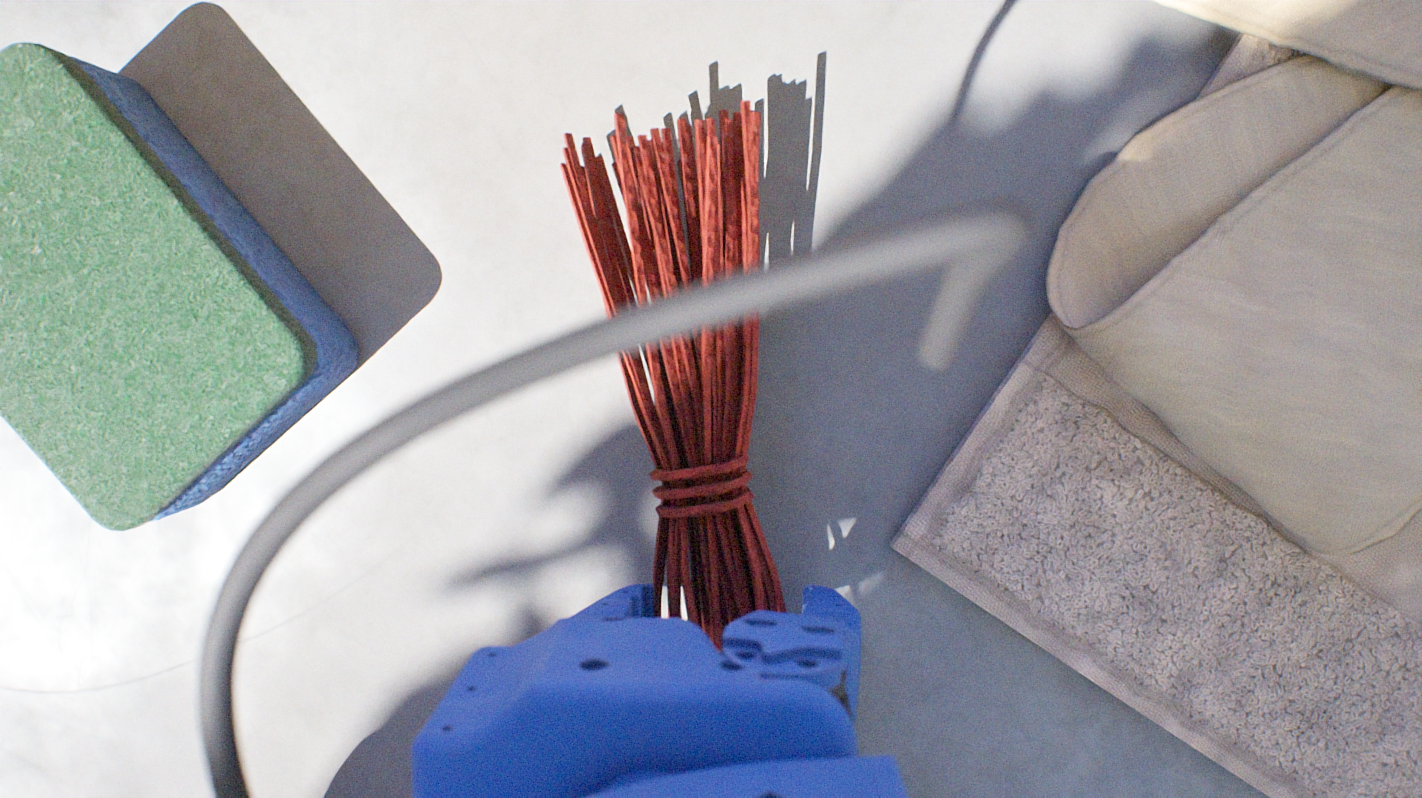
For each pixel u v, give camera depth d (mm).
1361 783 233
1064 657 233
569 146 213
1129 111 225
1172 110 225
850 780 121
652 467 236
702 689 132
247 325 203
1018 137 227
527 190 231
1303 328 213
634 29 227
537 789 133
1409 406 217
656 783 122
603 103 228
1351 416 211
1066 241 224
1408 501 213
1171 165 219
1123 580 231
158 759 246
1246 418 212
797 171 229
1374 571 229
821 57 226
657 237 204
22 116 200
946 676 238
